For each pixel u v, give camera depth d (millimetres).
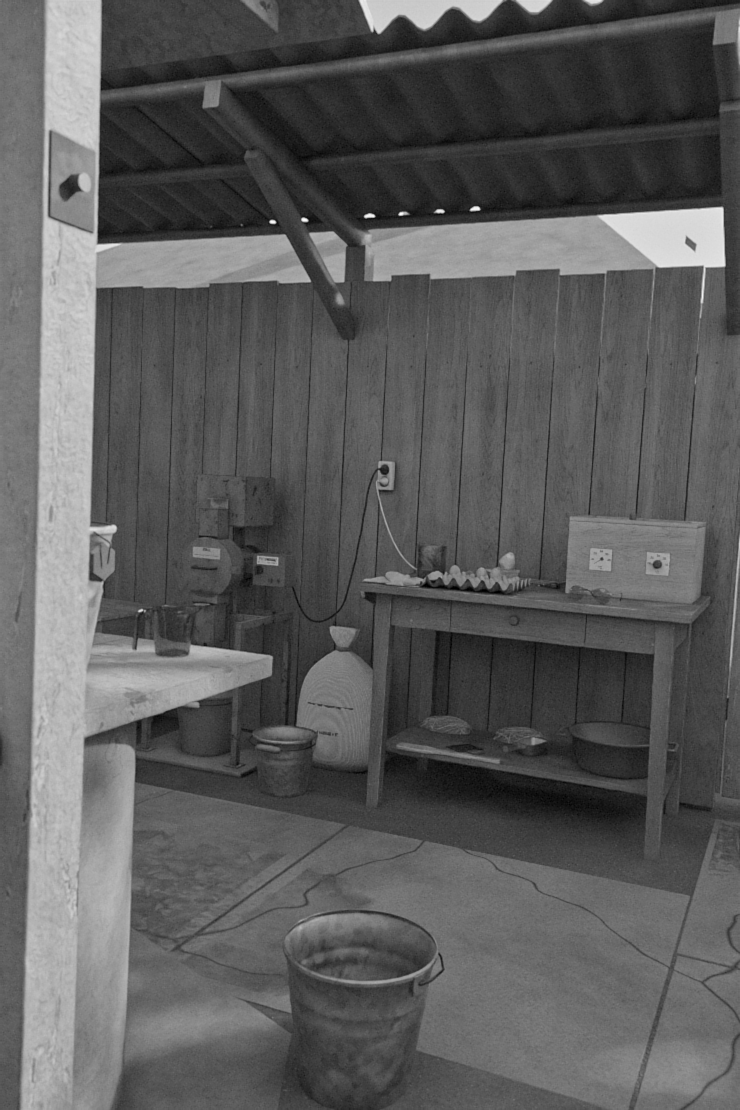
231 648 4220
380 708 3322
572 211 3586
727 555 3403
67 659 1286
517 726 3734
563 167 3386
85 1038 1524
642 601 3147
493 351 3695
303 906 2553
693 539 3114
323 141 3385
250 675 1821
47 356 1211
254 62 2950
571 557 3270
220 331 4158
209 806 3275
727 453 3386
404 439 3855
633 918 2584
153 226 4282
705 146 3169
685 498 3448
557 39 2582
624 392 3512
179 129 3400
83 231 1253
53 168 1194
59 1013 1328
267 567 3743
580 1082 1866
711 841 3185
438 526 3816
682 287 3416
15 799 1252
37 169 1186
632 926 2537
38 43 1175
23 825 1249
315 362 3990
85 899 1492
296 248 3508
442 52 2706
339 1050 1724
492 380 3702
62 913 1317
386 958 1949
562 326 3588
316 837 3042
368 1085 1739
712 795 3465
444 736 3546
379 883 2721
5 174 1206
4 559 1239
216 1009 2046
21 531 1226
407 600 3274
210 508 3756
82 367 1270
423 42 2760
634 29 2505
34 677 1233
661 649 2946
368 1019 1706
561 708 3663
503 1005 2122
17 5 1184
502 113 3121
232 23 1645
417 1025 1782
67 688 1290
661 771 2965
